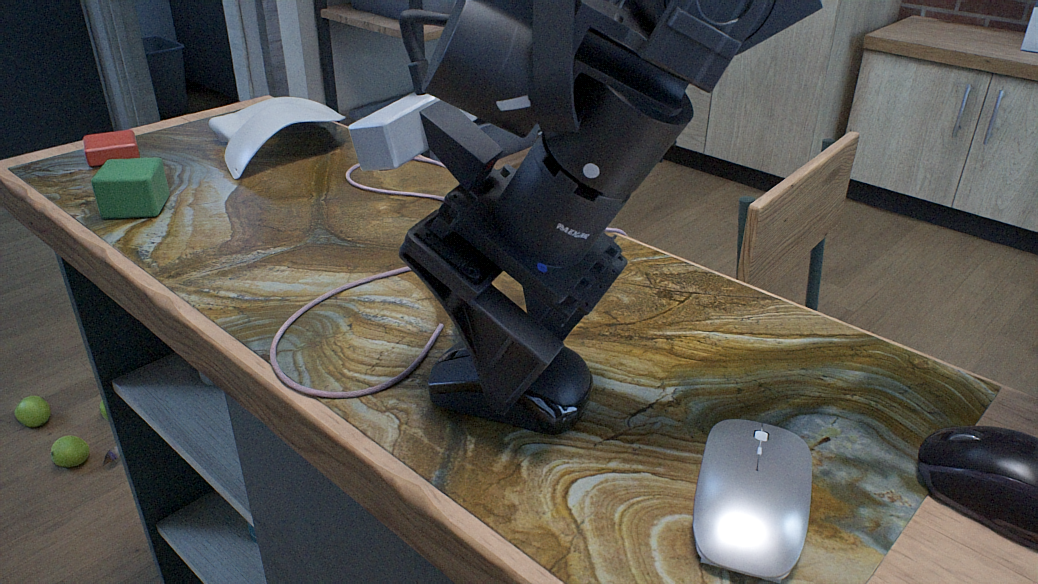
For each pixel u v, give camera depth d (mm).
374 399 513
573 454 471
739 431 460
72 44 2969
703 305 614
